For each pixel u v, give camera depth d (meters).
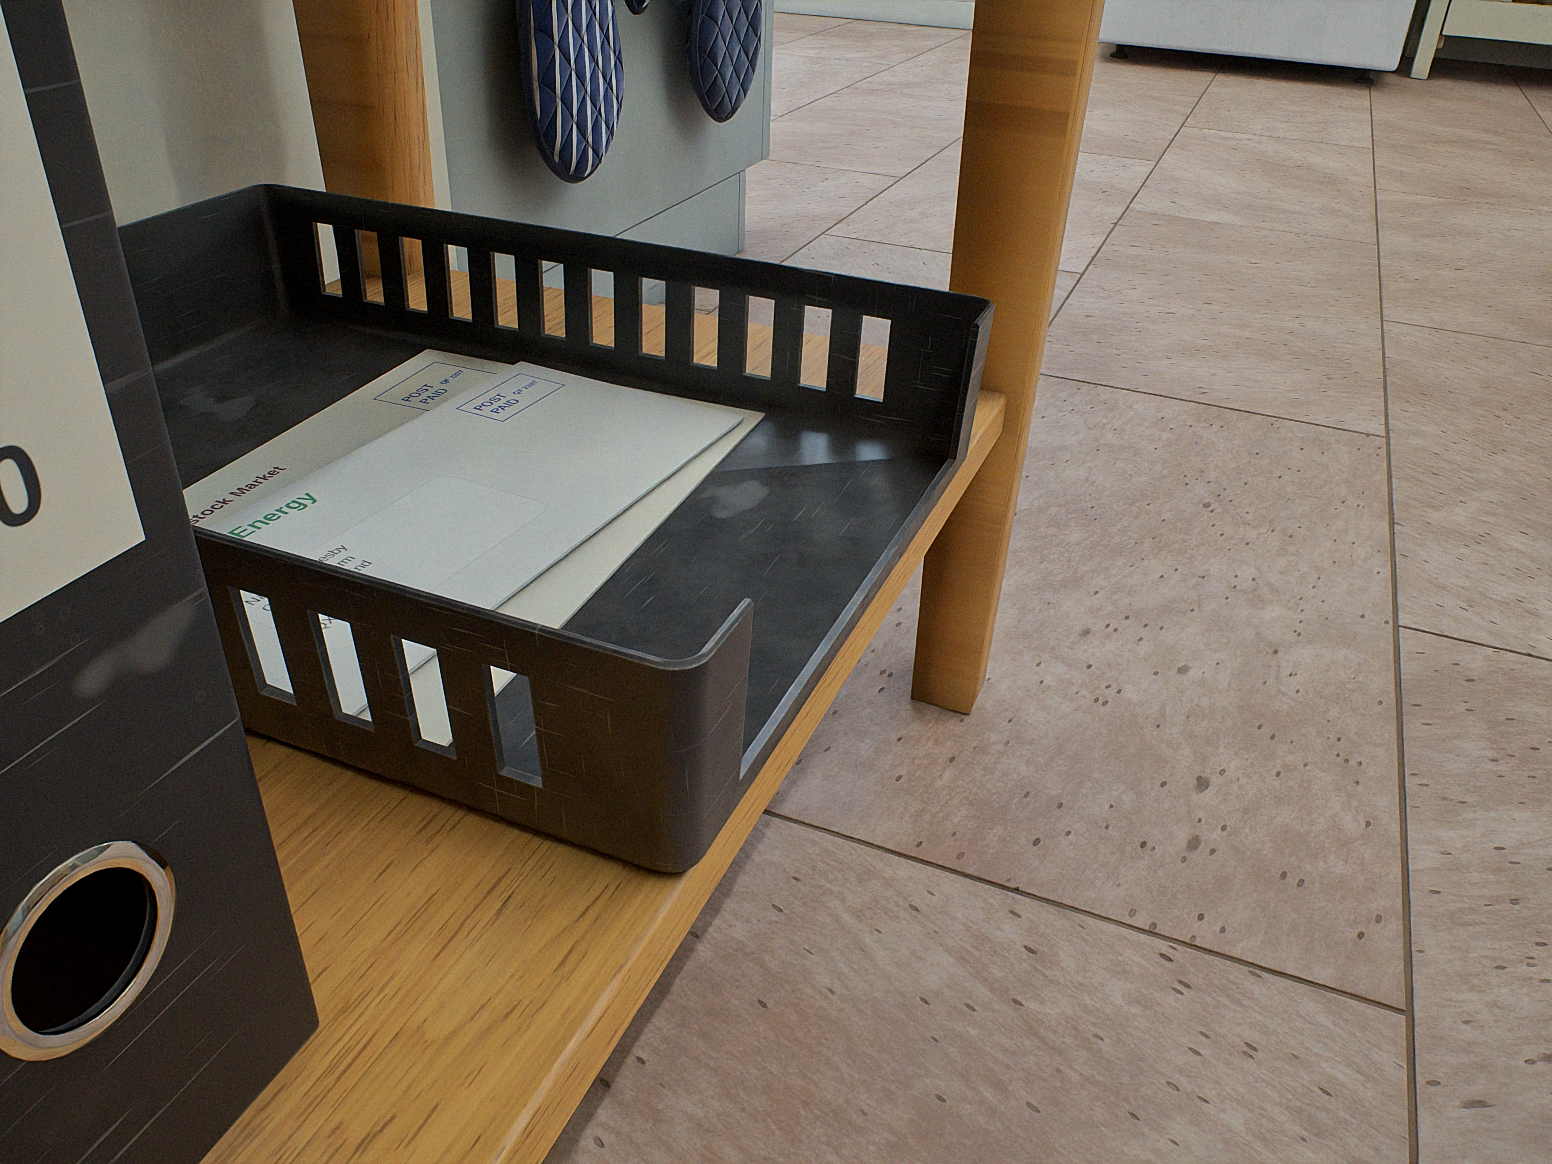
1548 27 2.375
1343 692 0.654
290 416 0.477
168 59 0.561
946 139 1.817
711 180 1.188
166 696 0.183
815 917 0.506
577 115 0.861
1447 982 0.486
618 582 0.380
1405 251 1.393
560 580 0.378
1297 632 0.702
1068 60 0.453
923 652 0.618
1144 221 1.459
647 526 0.408
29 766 0.163
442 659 0.268
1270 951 0.498
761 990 0.473
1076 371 1.037
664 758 0.256
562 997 0.250
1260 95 2.258
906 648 0.676
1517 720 0.637
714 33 1.028
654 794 0.263
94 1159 0.191
